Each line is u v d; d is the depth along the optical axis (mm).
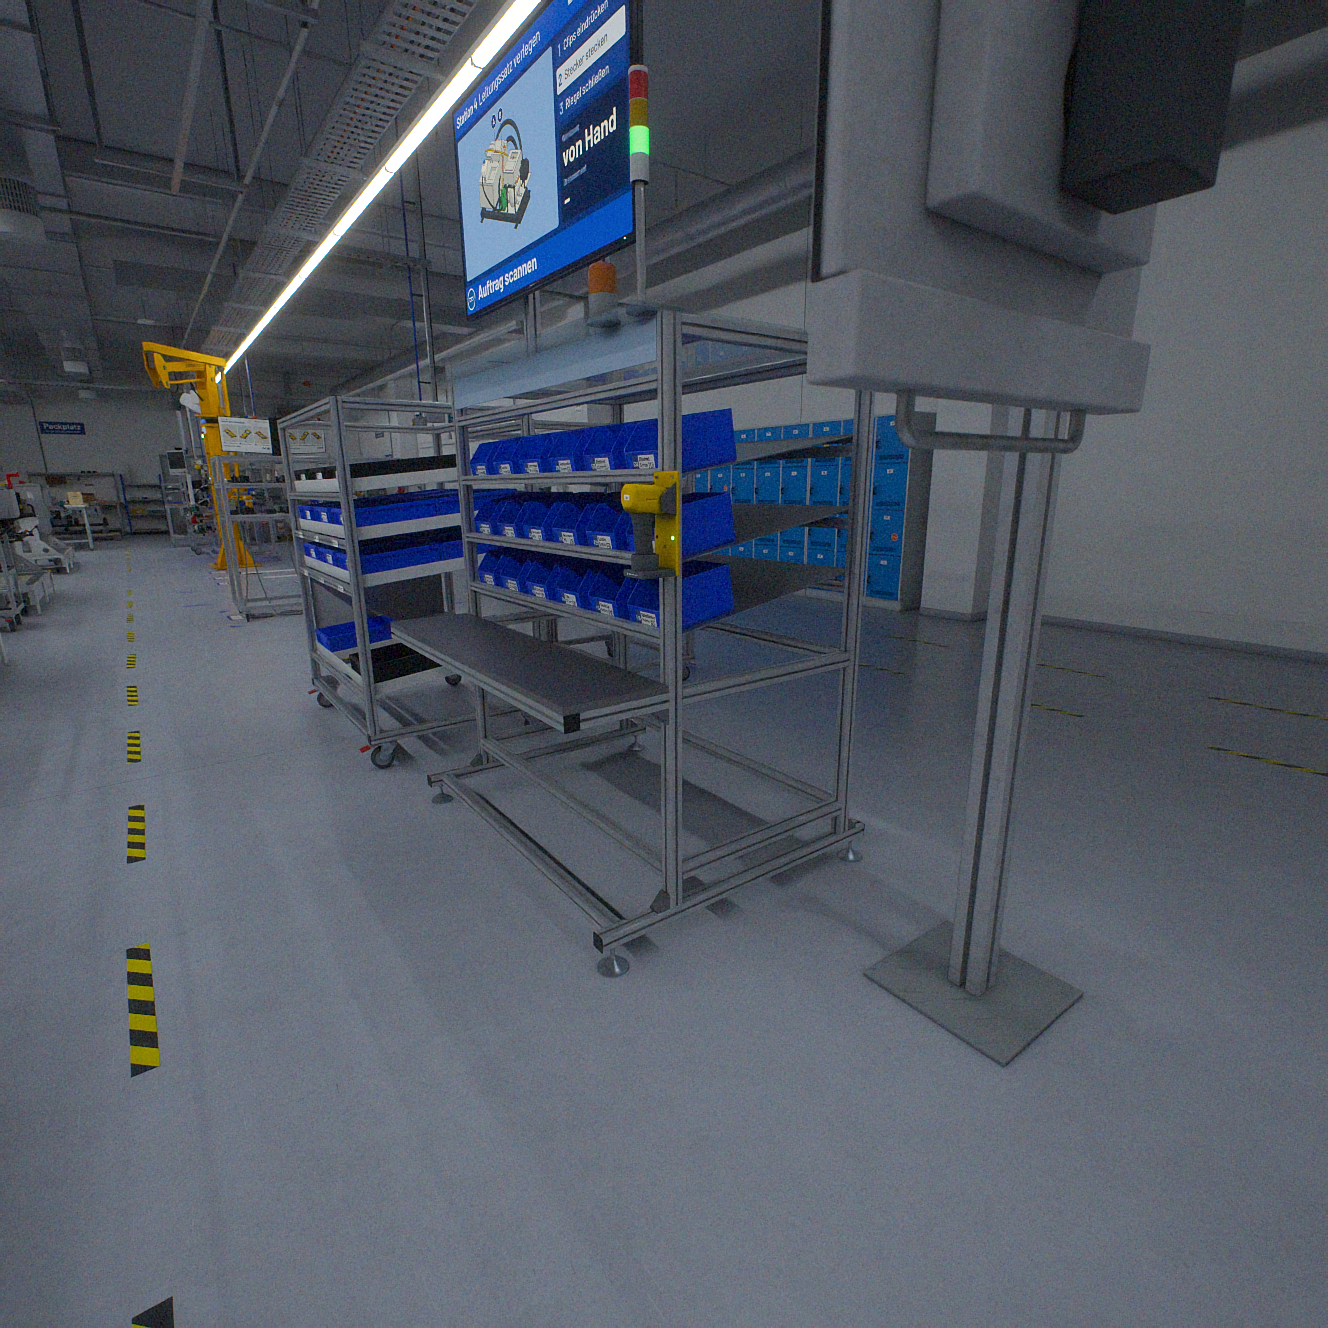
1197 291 4903
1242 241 4673
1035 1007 1625
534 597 2252
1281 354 4605
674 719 1725
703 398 9145
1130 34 536
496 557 2643
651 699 1670
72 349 11910
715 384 2368
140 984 1745
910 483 6413
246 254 10286
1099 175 567
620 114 1545
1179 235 4935
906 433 616
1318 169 4338
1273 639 4863
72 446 18405
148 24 5182
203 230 9316
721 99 6265
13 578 6366
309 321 14452
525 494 2662
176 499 19924
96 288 11945
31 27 4123
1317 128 4315
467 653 2034
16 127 5192
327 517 3162
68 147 6849
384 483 2848
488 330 11977
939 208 569
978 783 1571
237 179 5198
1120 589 5578
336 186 5012
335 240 5875
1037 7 538
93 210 8616
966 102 532
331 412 2661
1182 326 5001
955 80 536
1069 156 581
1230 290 4761
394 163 4495
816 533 7346
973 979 1660
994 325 626
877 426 6561
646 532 1547
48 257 8160
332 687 3908
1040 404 735
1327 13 4207
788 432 7440
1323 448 4513
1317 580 4634
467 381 2367
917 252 579
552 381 1917
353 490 2785
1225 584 5031
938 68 545
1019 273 668
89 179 6717
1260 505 4808
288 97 6167
